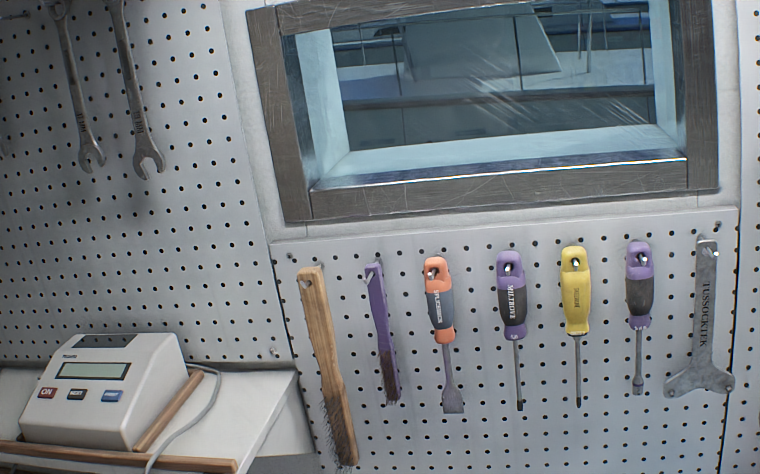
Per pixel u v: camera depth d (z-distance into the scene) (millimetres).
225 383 856
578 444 816
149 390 769
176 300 851
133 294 862
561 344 771
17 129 808
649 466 810
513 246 739
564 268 700
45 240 862
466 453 852
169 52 731
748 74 621
